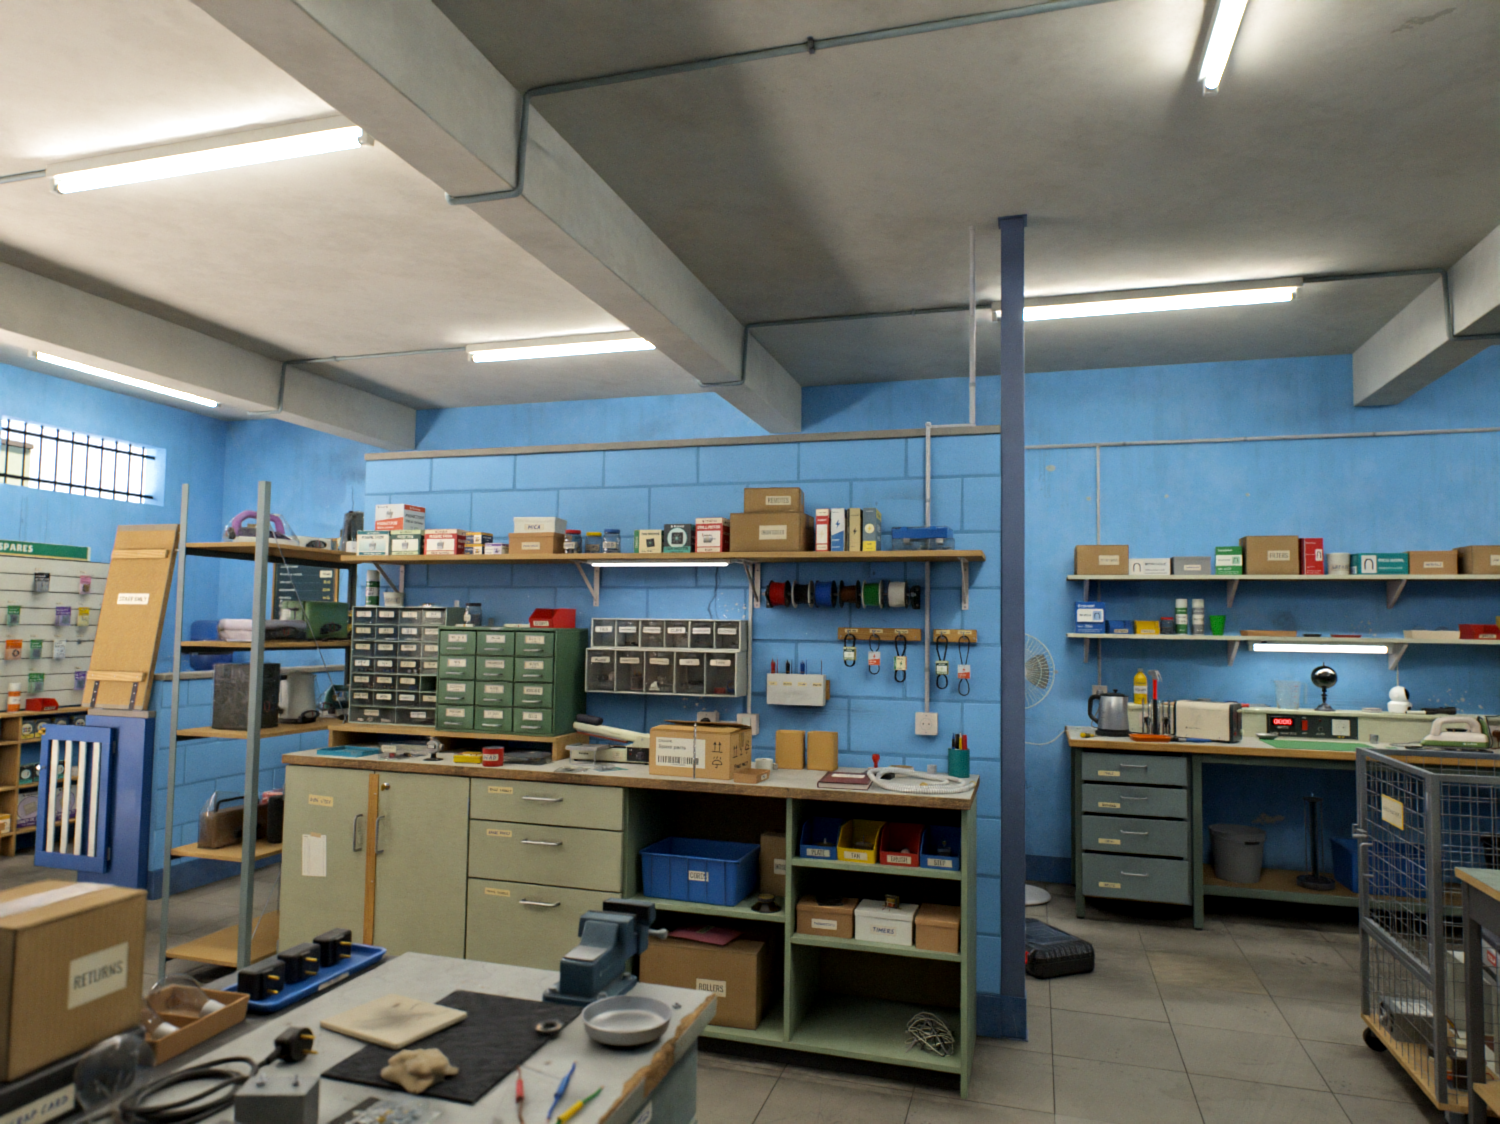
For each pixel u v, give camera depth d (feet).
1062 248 12.063
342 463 22.304
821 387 19.063
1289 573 15.811
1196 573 16.298
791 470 11.720
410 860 11.094
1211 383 16.990
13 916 3.274
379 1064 3.645
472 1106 3.367
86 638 19.837
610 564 11.580
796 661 11.563
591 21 7.665
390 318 15.252
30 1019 3.183
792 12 7.515
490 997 4.314
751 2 7.402
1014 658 10.855
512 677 11.685
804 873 10.430
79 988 3.344
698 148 9.677
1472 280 11.859
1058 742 17.380
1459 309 12.224
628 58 8.158
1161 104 8.744
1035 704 16.303
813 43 7.855
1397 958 9.487
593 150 9.750
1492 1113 8.406
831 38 7.839
